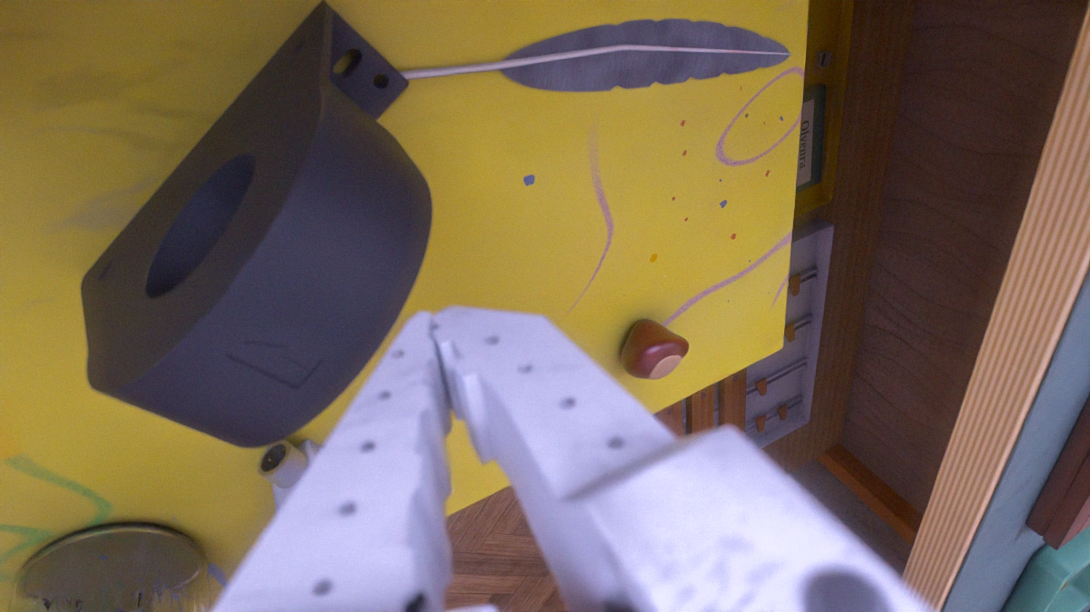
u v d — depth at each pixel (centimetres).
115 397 11.6
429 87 19.2
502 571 144.8
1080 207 19.9
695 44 22.3
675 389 31.7
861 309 119.5
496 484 29.4
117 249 16.5
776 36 23.8
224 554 24.4
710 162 25.5
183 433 21.2
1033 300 22.5
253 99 15.6
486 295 23.9
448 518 127.9
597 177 23.4
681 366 31.0
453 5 18.3
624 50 21.2
